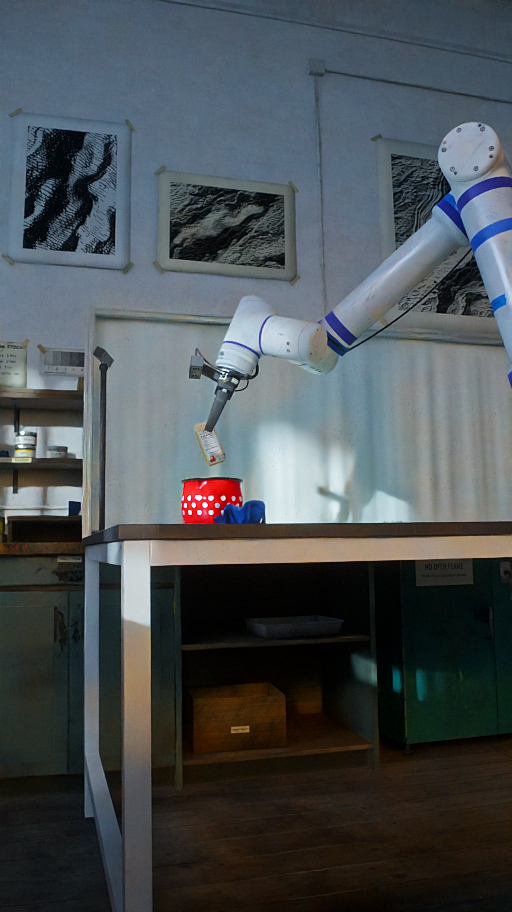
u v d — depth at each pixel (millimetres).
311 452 2709
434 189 3915
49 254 3338
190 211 3542
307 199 3714
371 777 2710
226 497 1692
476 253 1542
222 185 3603
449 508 2838
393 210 3832
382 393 2825
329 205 3741
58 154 3411
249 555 1260
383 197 3827
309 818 2301
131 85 3551
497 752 2986
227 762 2707
